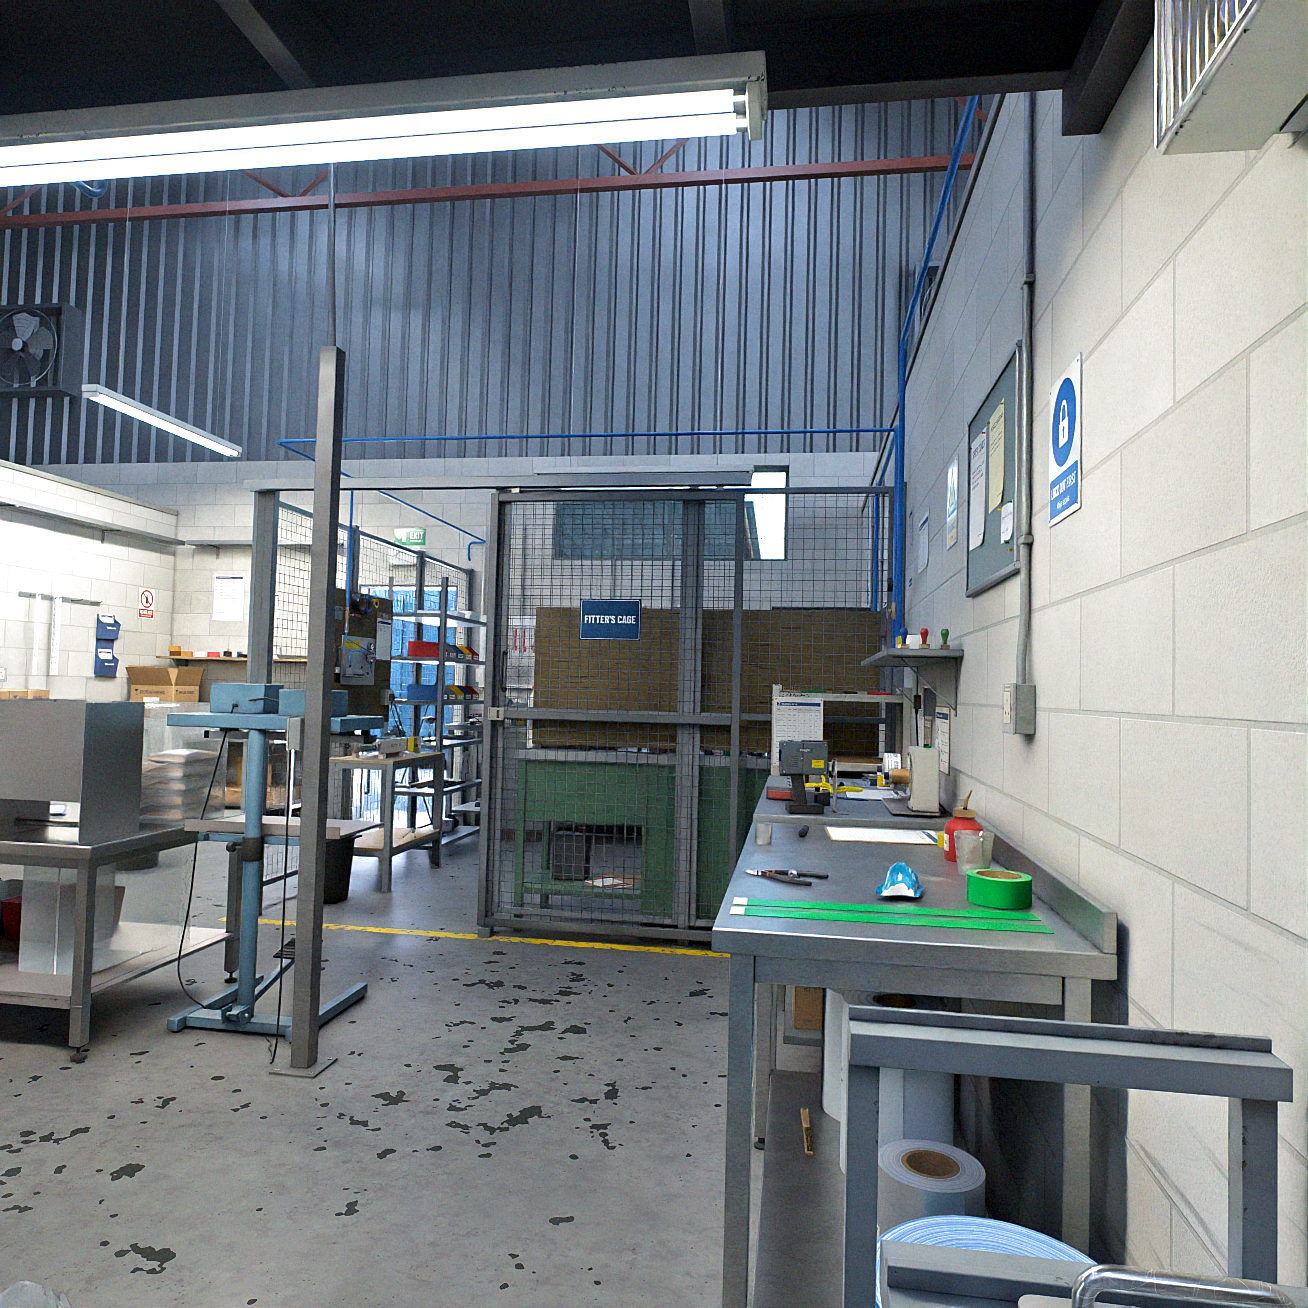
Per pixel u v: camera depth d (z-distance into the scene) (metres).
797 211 7.847
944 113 7.689
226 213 7.929
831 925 1.444
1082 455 1.582
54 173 1.689
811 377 7.796
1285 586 0.907
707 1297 1.860
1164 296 1.229
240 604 8.387
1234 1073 0.825
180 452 8.667
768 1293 1.570
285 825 3.266
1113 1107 1.365
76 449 8.845
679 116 1.514
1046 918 1.527
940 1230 1.177
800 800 2.781
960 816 2.034
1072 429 1.630
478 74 1.487
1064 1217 1.338
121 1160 2.325
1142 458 1.299
